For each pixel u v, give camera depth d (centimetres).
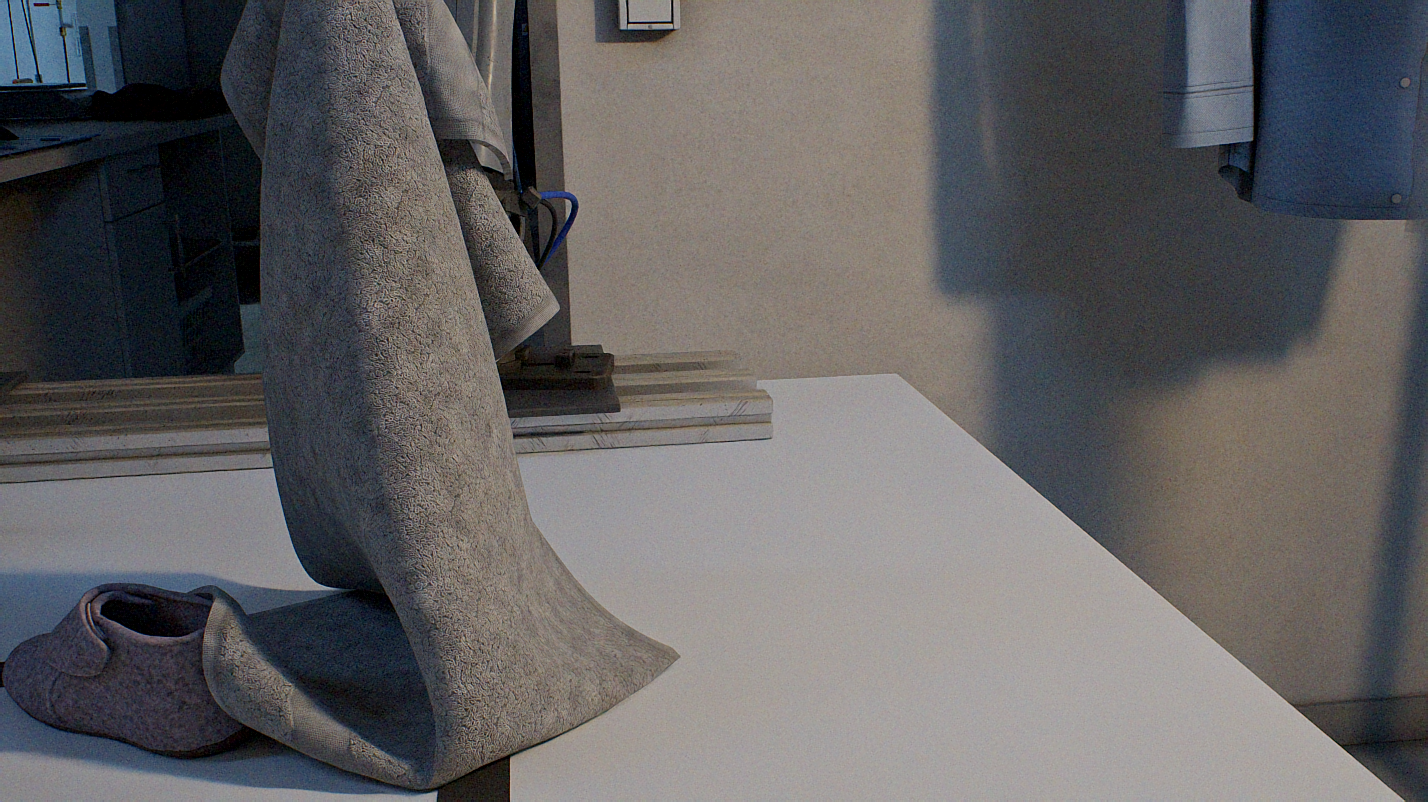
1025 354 186.1
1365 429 196.0
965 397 186.7
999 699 56.2
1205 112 141.6
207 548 74.4
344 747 49.6
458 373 53.0
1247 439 194.0
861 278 180.2
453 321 53.4
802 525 76.7
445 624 49.5
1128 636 61.9
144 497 83.1
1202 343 189.0
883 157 176.1
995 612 64.7
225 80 57.4
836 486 83.4
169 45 614.6
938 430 95.1
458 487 51.5
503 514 54.1
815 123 173.8
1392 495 199.5
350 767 49.8
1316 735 52.9
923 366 184.7
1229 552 198.7
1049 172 179.5
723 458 89.3
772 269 178.4
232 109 57.8
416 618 49.6
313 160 52.5
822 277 179.5
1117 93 177.7
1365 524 200.3
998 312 184.0
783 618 64.4
